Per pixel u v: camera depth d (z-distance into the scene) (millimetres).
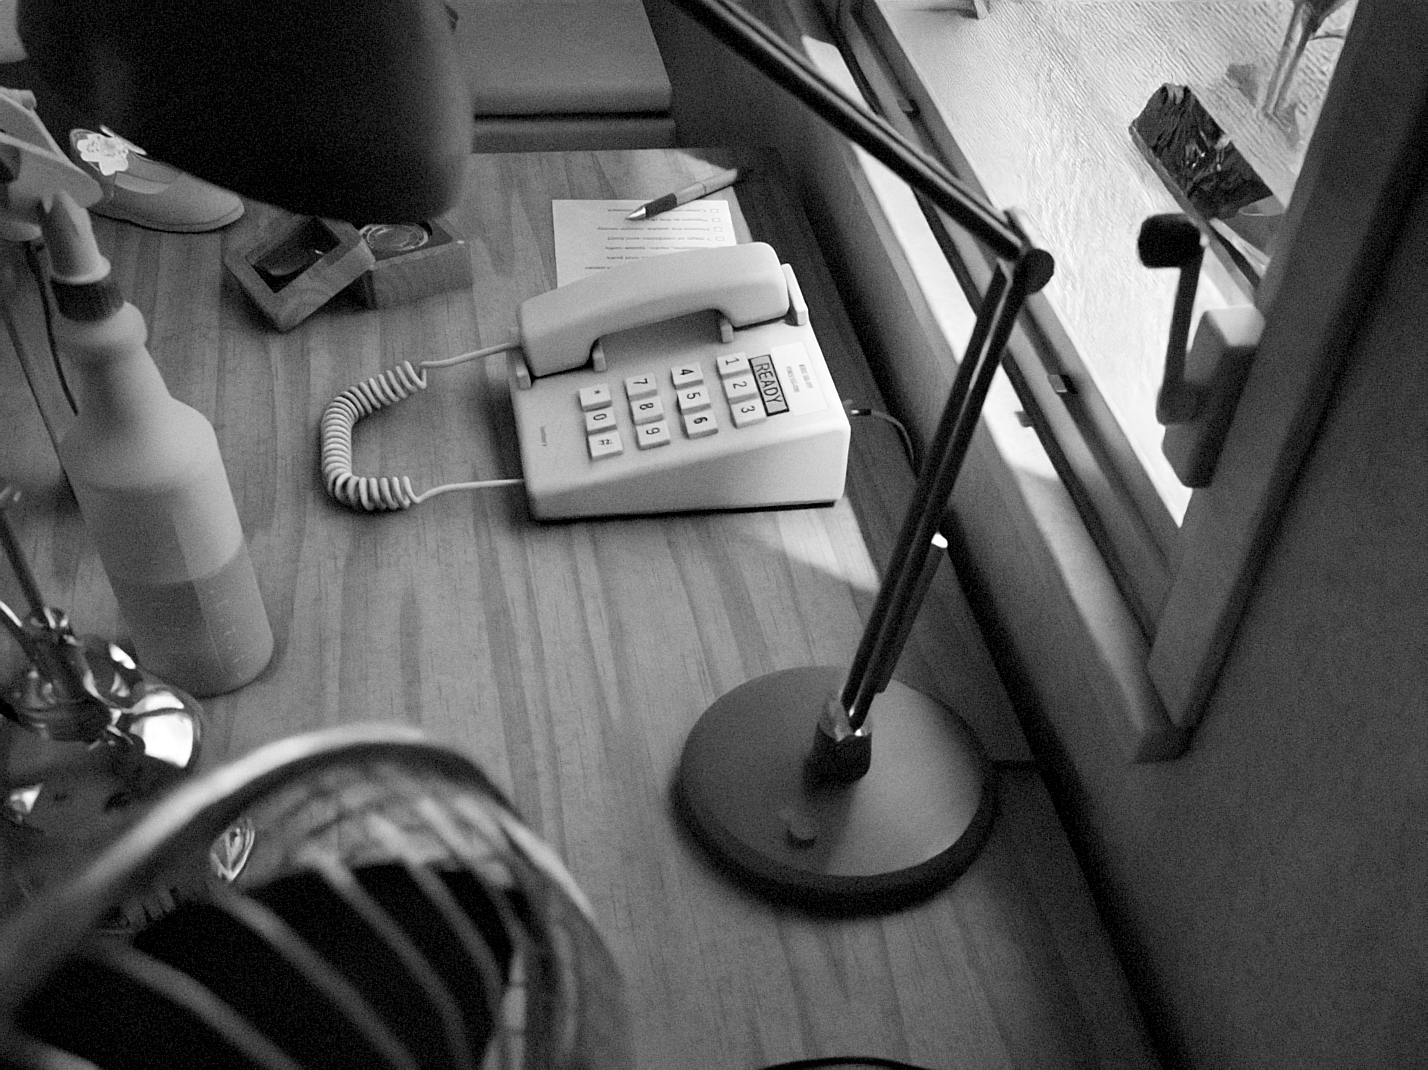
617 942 680
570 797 734
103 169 1010
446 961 259
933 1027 662
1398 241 455
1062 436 742
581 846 715
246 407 918
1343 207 462
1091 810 755
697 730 744
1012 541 820
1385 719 493
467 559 841
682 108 1712
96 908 170
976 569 886
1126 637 662
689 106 1664
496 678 783
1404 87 426
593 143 1176
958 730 753
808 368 872
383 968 245
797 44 1048
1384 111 437
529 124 1159
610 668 793
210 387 929
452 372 955
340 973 236
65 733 606
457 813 723
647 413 861
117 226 1041
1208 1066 658
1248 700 582
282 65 389
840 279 1113
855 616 831
